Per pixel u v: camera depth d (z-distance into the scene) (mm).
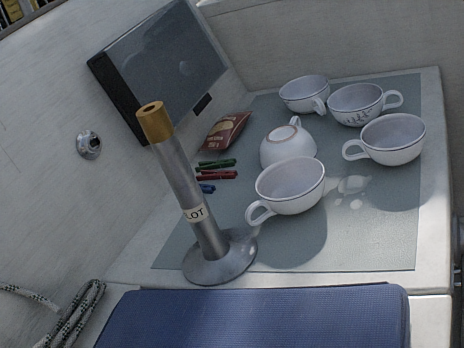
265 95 987
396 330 368
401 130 671
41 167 605
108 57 673
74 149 655
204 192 745
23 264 553
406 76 852
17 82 593
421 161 627
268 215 620
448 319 408
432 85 793
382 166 648
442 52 836
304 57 947
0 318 507
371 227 555
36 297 543
